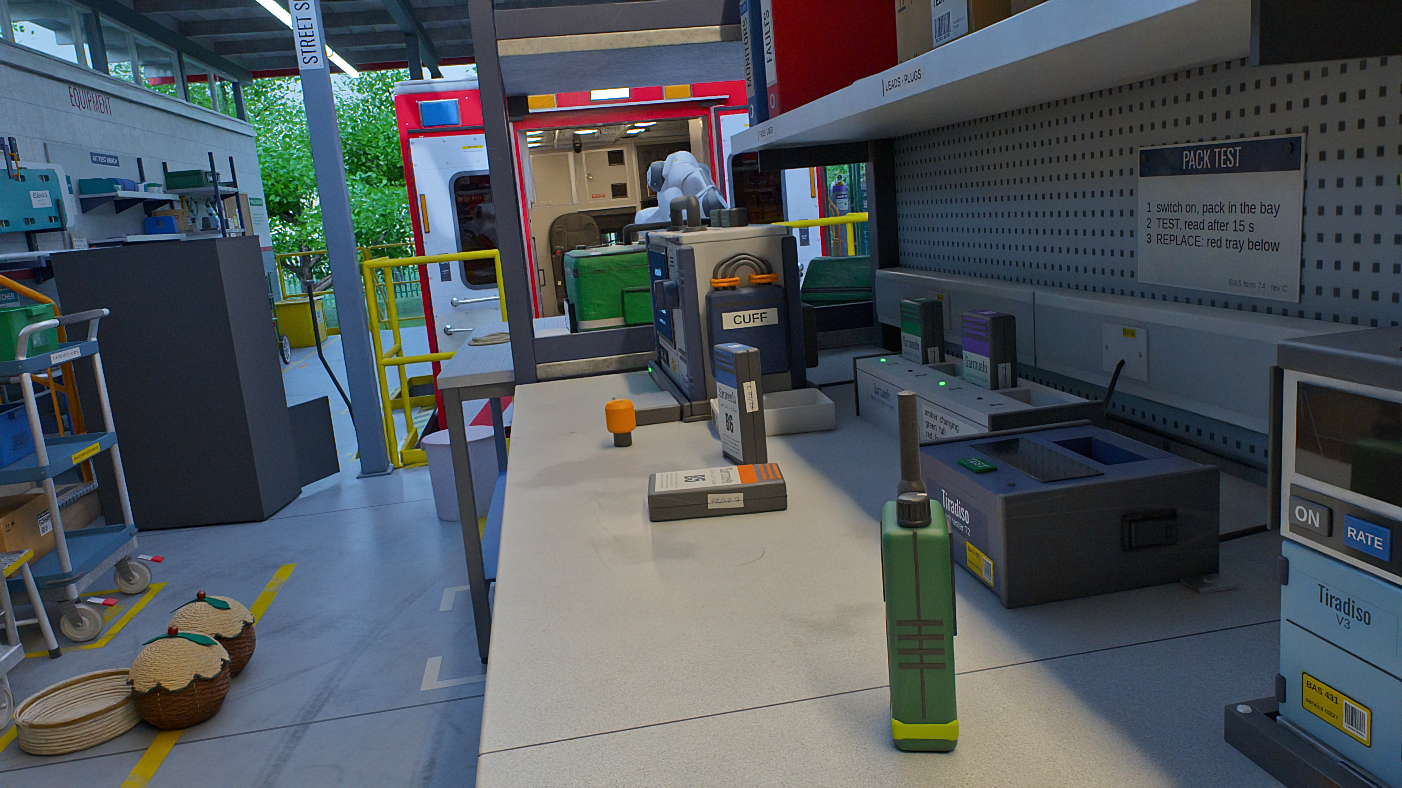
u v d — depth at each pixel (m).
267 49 10.851
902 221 1.804
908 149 1.736
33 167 6.075
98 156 7.315
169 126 8.930
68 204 6.478
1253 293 0.934
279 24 9.810
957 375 1.200
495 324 3.767
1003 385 1.036
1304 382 0.445
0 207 5.519
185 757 2.357
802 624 0.691
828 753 0.529
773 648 0.658
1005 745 0.521
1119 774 0.487
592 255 2.038
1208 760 0.492
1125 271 1.137
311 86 4.601
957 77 0.848
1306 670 0.465
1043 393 0.996
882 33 1.532
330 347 10.979
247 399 4.231
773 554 0.832
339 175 4.686
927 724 0.515
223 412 4.207
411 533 3.946
